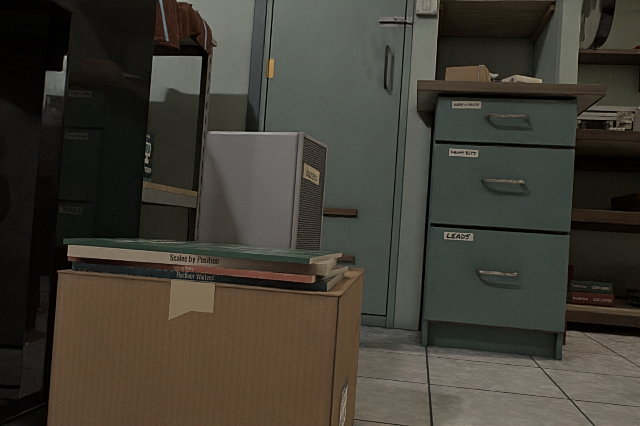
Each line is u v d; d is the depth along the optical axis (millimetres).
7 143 958
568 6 1957
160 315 600
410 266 2017
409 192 2027
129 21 990
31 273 829
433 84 1695
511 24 2320
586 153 2642
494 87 1664
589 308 2229
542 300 1649
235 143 897
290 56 2117
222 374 589
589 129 2239
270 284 599
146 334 602
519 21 2283
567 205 1647
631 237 2717
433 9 2012
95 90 902
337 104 2081
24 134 953
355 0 2083
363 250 2046
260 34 2132
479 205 1689
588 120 2435
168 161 2187
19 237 948
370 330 1950
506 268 1670
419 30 2041
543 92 1641
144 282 604
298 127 2102
